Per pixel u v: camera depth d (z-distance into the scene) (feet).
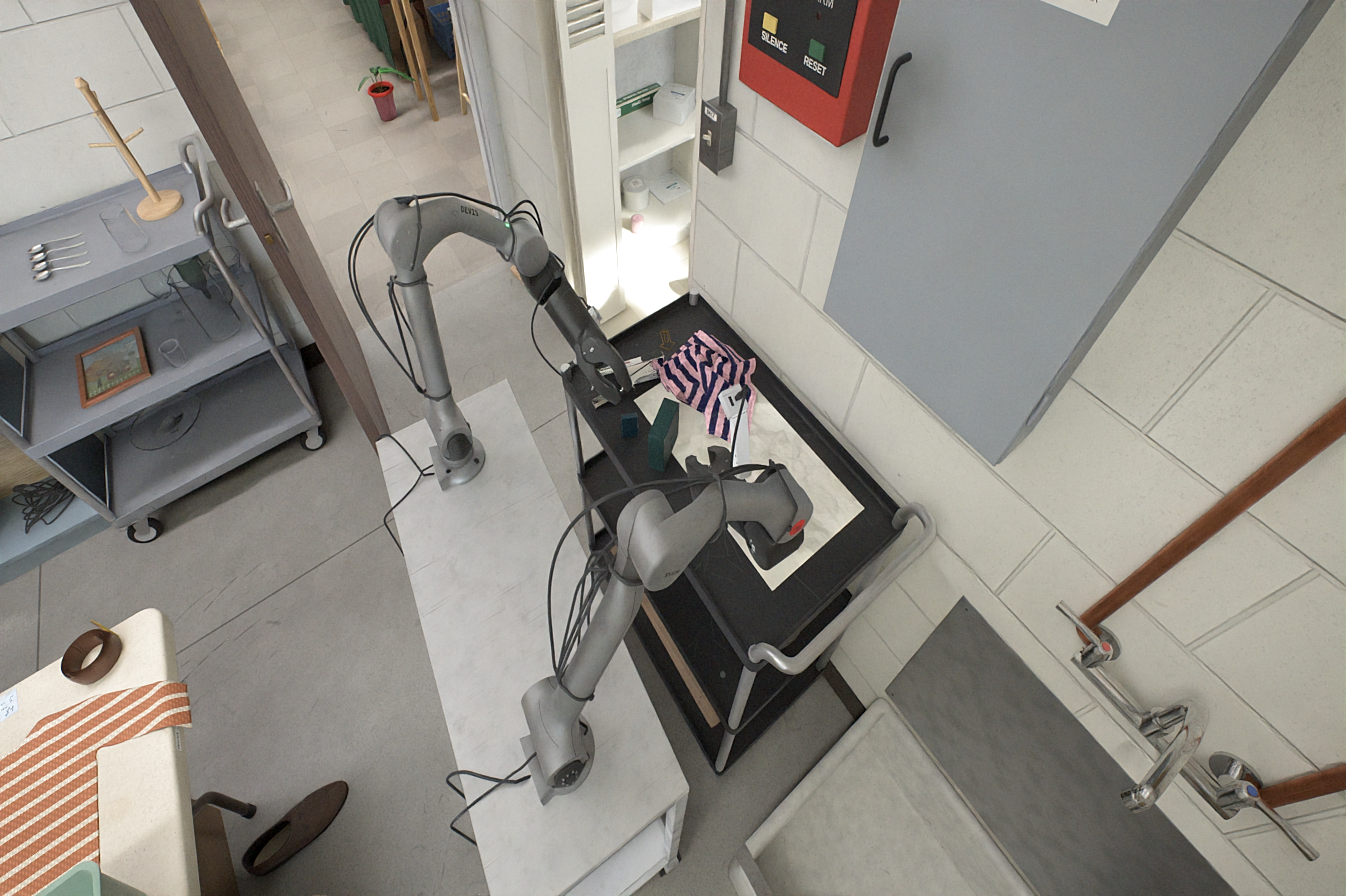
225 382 7.551
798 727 5.604
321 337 5.221
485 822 2.729
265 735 5.636
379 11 12.230
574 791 2.795
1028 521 3.058
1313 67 1.650
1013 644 3.480
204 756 5.541
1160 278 2.153
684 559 1.936
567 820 2.729
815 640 2.979
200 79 3.907
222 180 6.487
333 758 5.514
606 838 2.686
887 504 3.729
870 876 4.805
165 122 5.920
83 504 6.792
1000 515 3.201
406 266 2.748
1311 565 2.087
